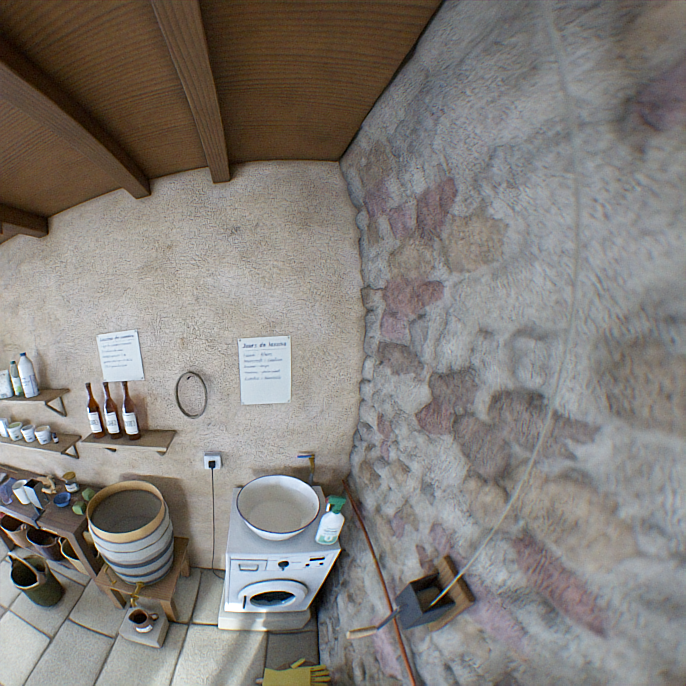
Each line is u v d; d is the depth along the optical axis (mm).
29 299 1326
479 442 264
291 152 695
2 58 133
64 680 654
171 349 1182
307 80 282
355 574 737
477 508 224
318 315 955
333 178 728
